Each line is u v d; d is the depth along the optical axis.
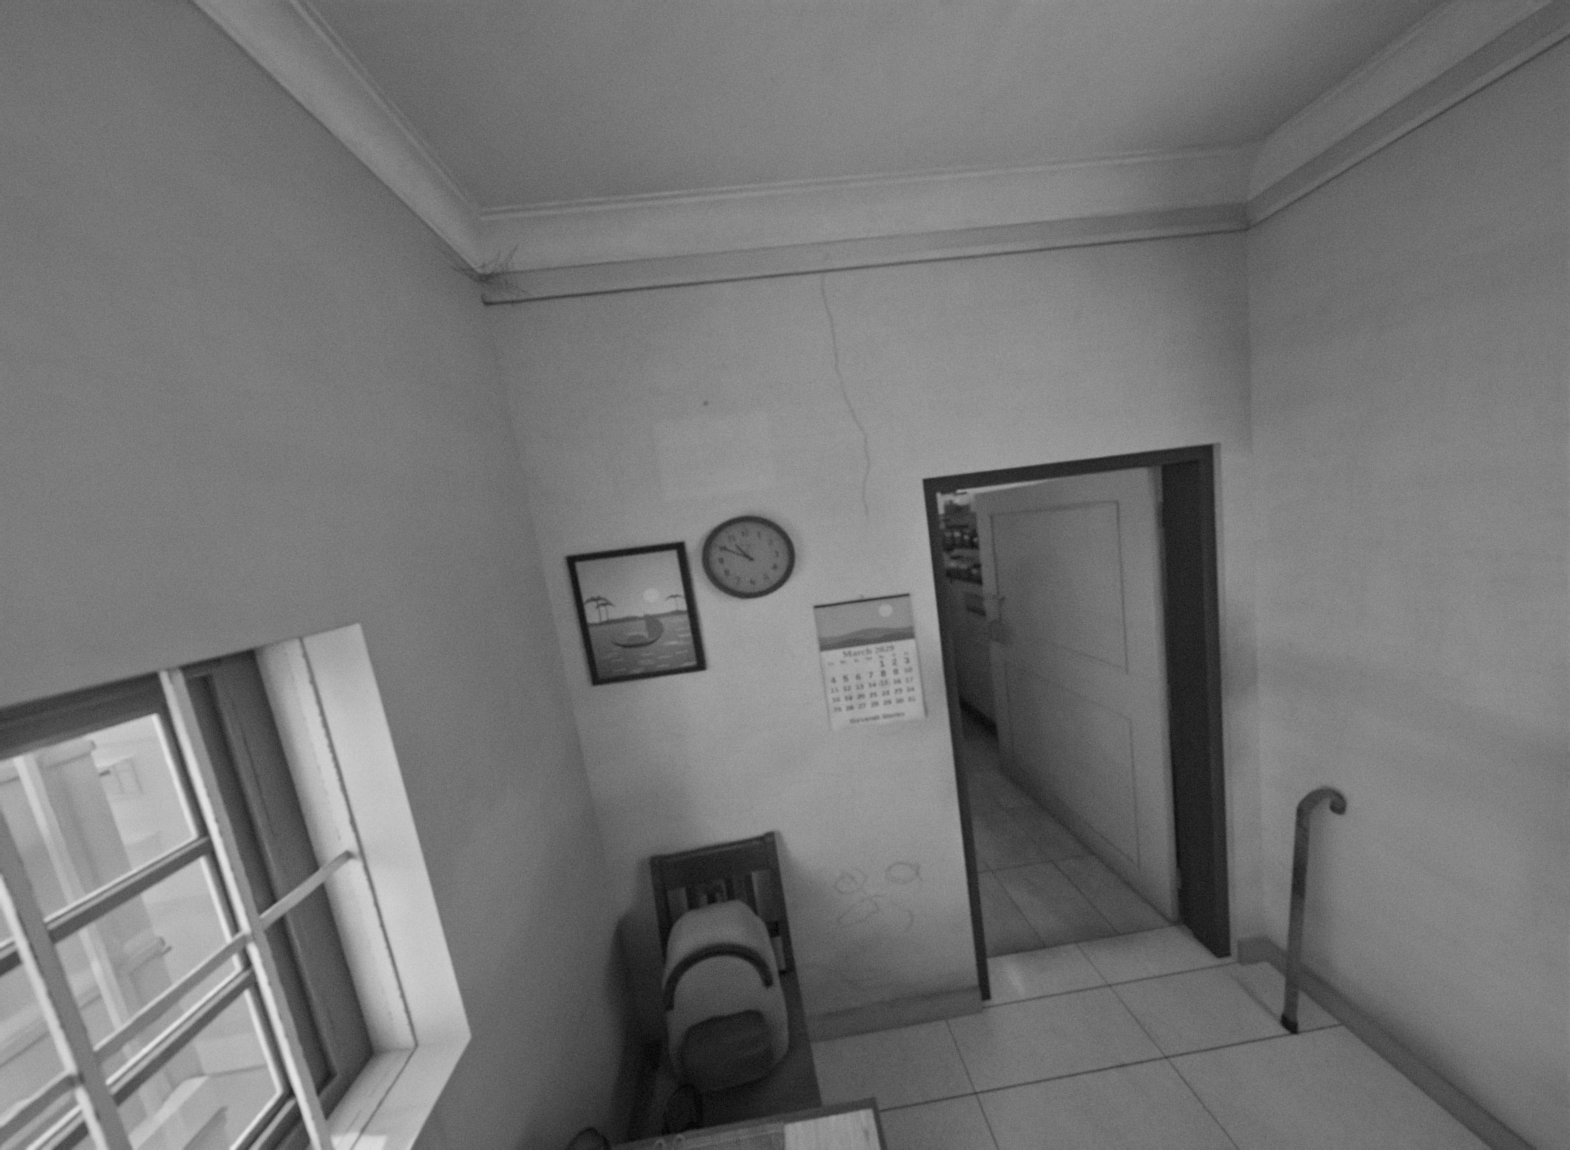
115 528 0.332
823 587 1.034
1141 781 1.370
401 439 0.631
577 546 0.990
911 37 0.619
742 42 0.598
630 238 0.909
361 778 0.540
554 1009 0.777
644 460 0.979
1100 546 1.381
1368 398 0.855
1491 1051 0.830
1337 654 0.962
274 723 0.526
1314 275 0.903
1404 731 0.878
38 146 0.323
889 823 1.109
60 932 0.362
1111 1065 1.034
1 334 0.293
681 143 0.740
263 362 0.458
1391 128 0.775
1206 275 1.009
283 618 0.438
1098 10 0.614
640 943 1.104
